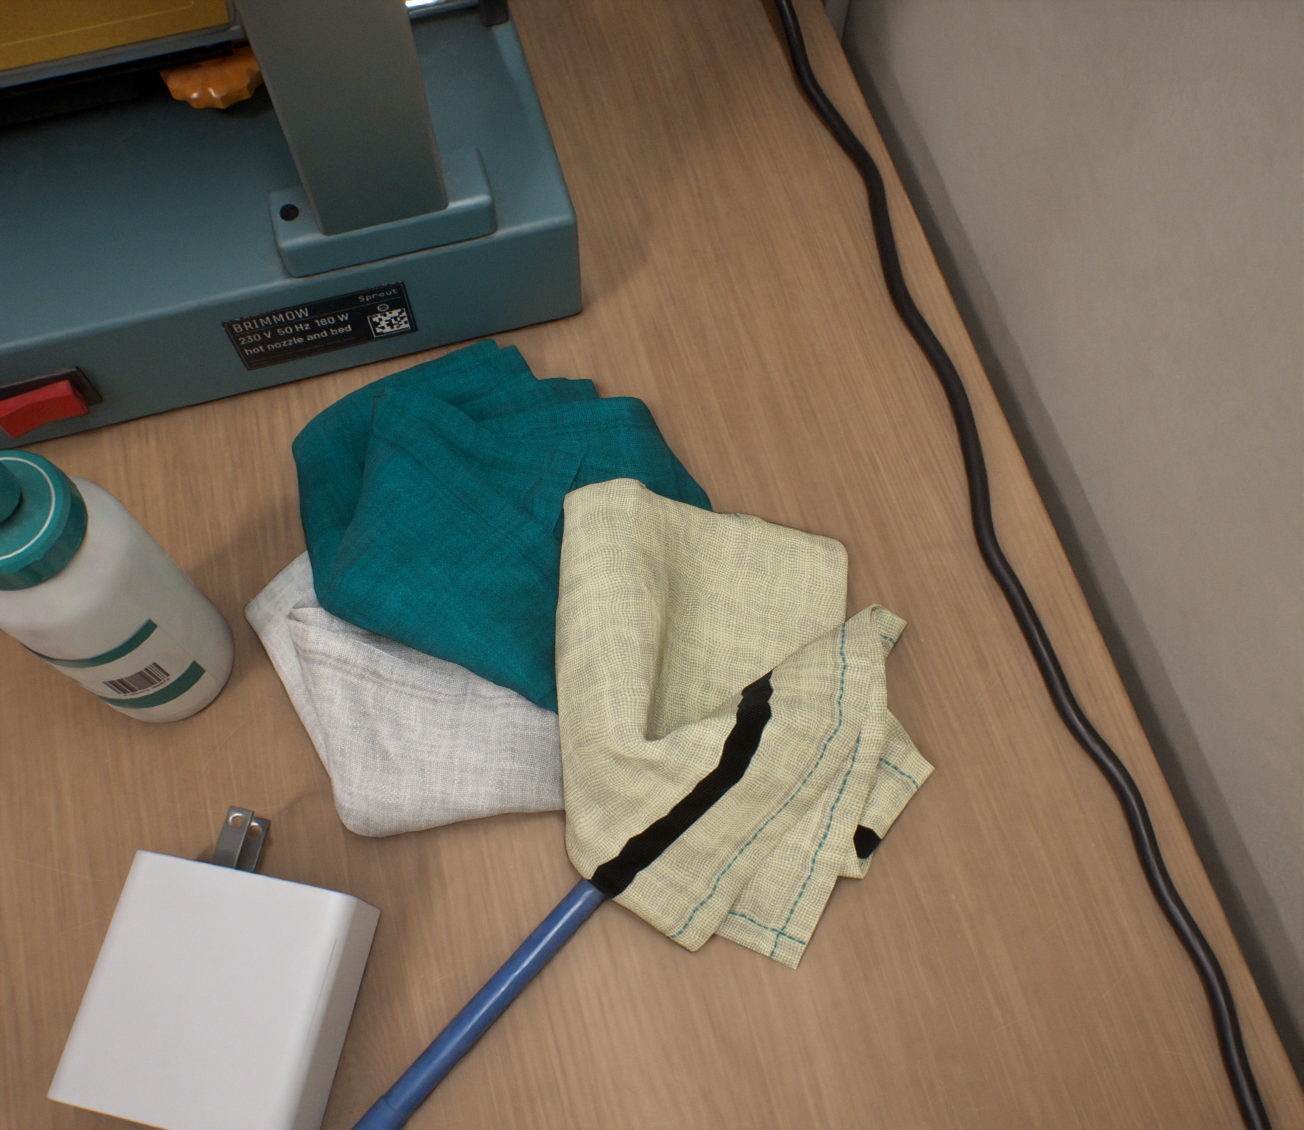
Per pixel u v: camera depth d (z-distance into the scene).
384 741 0.372
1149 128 0.349
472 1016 0.358
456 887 0.381
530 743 0.378
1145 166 0.356
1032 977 0.372
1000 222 0.453
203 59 0.394
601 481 0.411
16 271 0.393
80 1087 0.327
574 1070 0.362
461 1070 0.362
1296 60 0.287
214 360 0.416
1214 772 0.404
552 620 0.386
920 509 0.428
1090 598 0.459
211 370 0.421
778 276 0.463
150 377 0.415
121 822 0.389
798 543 0.408
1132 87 0.352
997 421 0.441
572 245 0.413
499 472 0.409
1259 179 0.310
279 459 0.435
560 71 0.499
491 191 0.385
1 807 0.390
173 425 0.440
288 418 0.441
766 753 0.351
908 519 0.427
